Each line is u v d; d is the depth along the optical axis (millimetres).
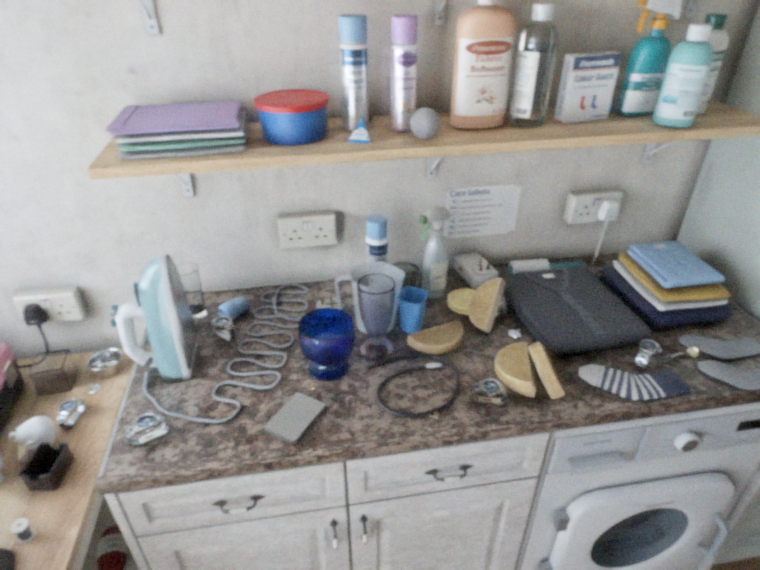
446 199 1410
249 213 1341
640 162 1446
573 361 1188
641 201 1517
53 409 1295
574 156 1403
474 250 1516
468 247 1507
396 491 1095
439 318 1327
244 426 1038
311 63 1171
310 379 1147
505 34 1054
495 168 1385
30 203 1238
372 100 1237
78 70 1105
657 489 1236
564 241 1550
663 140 1138
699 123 1178
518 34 1209
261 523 1080
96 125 1169
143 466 961
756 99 1275
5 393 1260
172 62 1125
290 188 1323
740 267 1369
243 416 1059
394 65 1070
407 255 1488
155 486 962
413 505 1132
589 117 1198
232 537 1090
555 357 1200
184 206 1303
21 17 1038
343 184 1340
